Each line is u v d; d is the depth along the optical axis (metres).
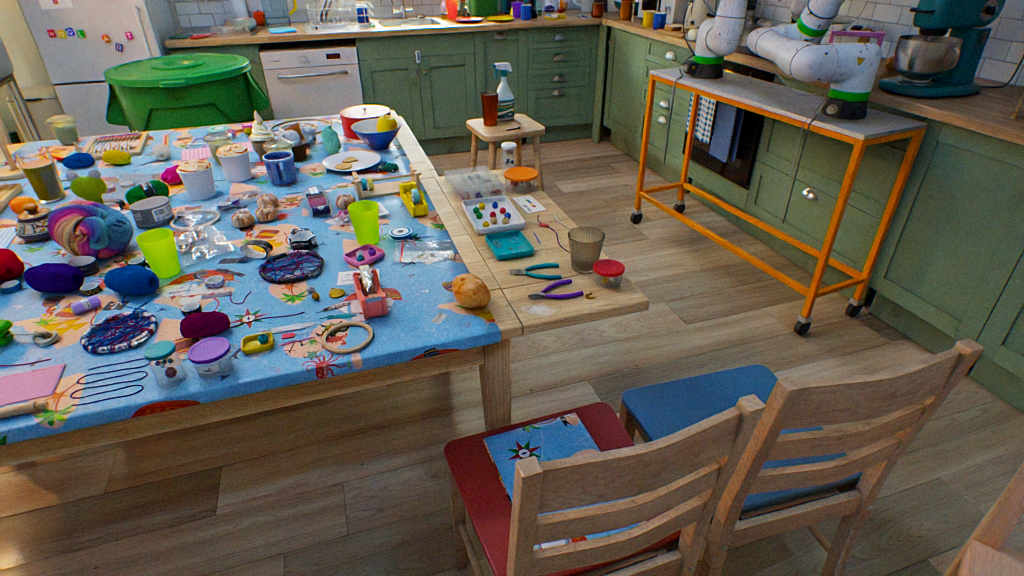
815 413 0.921
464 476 1.232
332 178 1.910
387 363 1.125
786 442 0.969
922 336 2.313
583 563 0.928
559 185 3.830
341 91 3.851
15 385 1.037
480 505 1.169
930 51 2.061
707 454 0.854
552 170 4.071
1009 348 1.956
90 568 1.536
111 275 1.271
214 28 3.845
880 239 2.300
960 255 2.059
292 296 1.290
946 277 2.121
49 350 1.128
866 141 1.967
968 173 1.986
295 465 1.829
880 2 2.774
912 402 0.975
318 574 1.517
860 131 1.989
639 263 2.924
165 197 1.640
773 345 2.340
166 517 1.670
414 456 1.857
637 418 1.377
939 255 2.132
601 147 4.497
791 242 2.705
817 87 2.514
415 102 4.055
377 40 3.778
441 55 3.952
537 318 1.213
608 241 3.135
